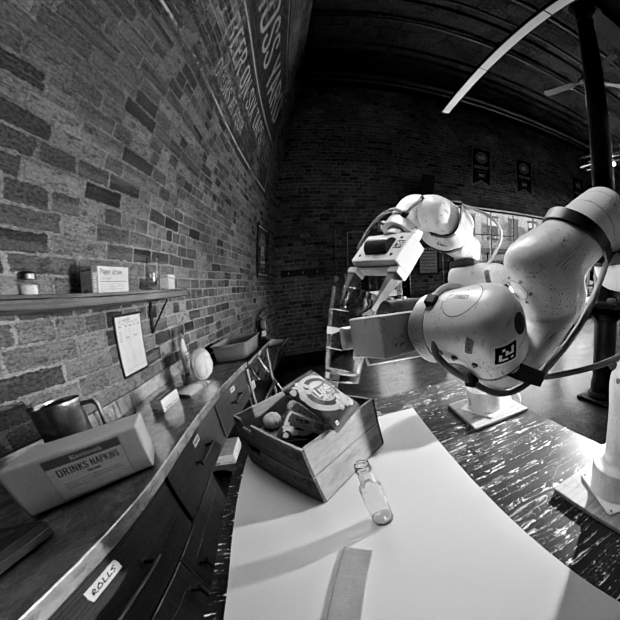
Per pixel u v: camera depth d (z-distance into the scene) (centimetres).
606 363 27.9
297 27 105.4
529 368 27.2
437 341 23.7
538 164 686.5
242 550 14.0
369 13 173.0
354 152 394.8
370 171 423.8
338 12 139.9
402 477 50.0
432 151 497.3
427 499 44.4
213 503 27.9
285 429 41.8
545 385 318.5
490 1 212.3
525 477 53.2
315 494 36.4
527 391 302.0
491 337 22.0
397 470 52.1
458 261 68.3
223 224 131.6
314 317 393.5
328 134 351.2
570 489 47.6
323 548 25.7
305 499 35.6
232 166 122.3
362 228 433.4
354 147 392.3
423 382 324.9
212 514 24.1
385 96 402.6
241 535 17.0
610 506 41.5
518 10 237.5
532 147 666.2
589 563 30.8
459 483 50.2
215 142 74.5
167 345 50.4
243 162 146.0
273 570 14.9
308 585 16.5
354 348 26.4
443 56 332.9
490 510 43.0
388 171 446.8
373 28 211.3
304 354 383.6
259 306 254.4
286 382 282.7
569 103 520.3
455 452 61.7
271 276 318.9
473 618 20.5
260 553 16.4
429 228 47.9
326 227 389.2
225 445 75.2
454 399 92.8
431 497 45.2
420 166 487.1
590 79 220.7
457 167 540.6
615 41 270.9
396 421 74.3
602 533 36.8
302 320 378.7
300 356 378.5
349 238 420.8
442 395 95.8
